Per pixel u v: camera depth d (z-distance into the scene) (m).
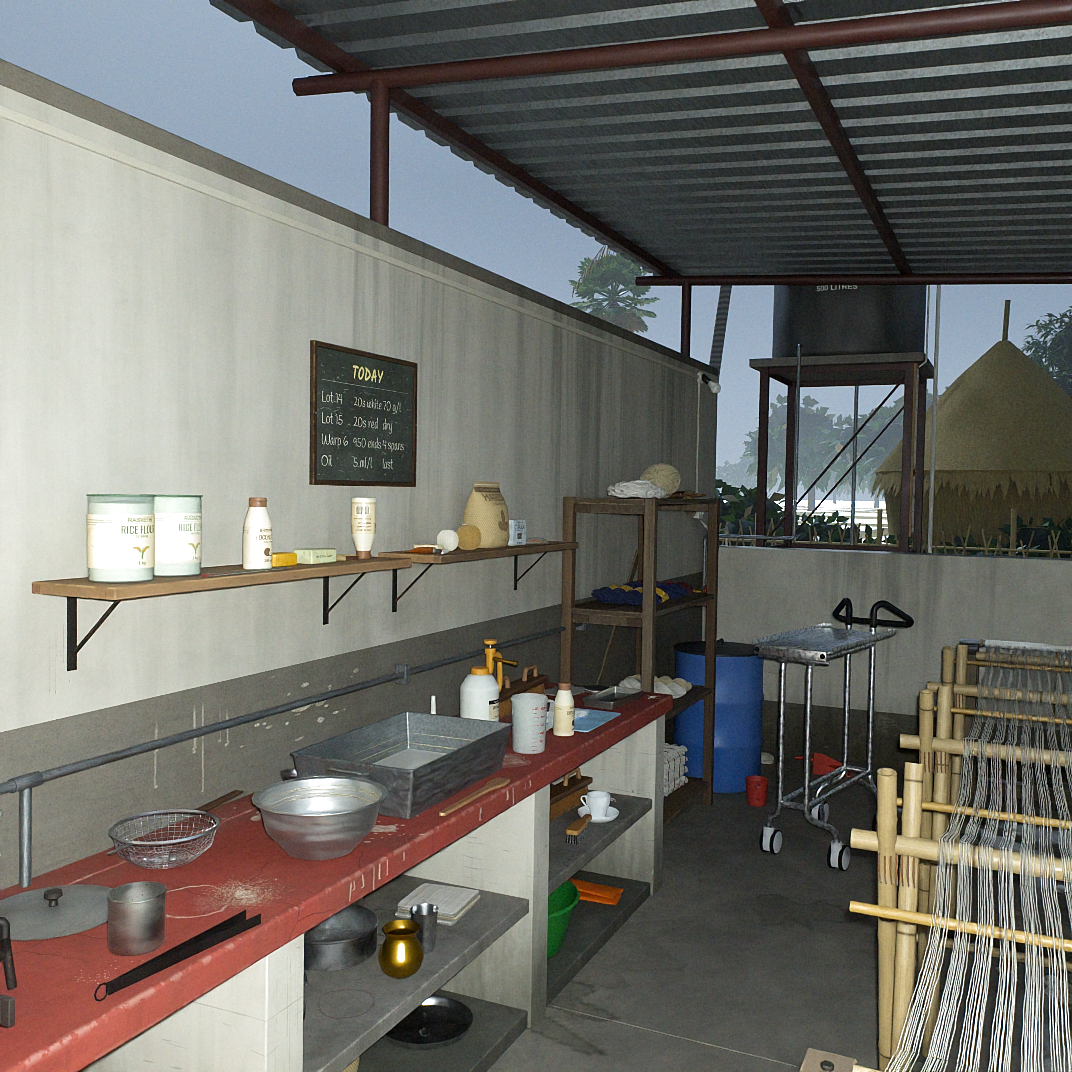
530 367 4.045
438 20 3.008
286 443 2.718
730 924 3.713
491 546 3.458
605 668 4.866
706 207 4.867
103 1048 1.527
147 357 2.281
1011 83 3.159
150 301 2.284
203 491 2.449
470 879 3.040
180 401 2.374
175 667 2.386
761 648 4.245
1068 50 2.904
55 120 2.052
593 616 4.331
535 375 4.088
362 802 2.329
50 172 2.045
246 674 2.607
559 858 3.288
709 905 3.880
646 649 4.214
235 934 1.802
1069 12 2.445
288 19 3.030
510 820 2.979
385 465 3.128
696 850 4.472
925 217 4.761
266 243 2.624
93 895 1.945
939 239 5.188
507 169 4.317
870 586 5.956
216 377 2.476
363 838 2.213
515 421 3.940
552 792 3.712
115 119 2.184
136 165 2.224
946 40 2.934
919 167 4.092
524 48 3.162
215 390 2.475
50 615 2.075
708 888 4.046
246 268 2.560
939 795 2.926
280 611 2.718
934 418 6.430
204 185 2.407
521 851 2.967
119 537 2.009
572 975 3.273
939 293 6.399
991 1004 3.172
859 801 5.233
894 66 3.093
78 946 1.755
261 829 2.360
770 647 4.221
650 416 5.367
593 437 4.663
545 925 3.044
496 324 3.773
